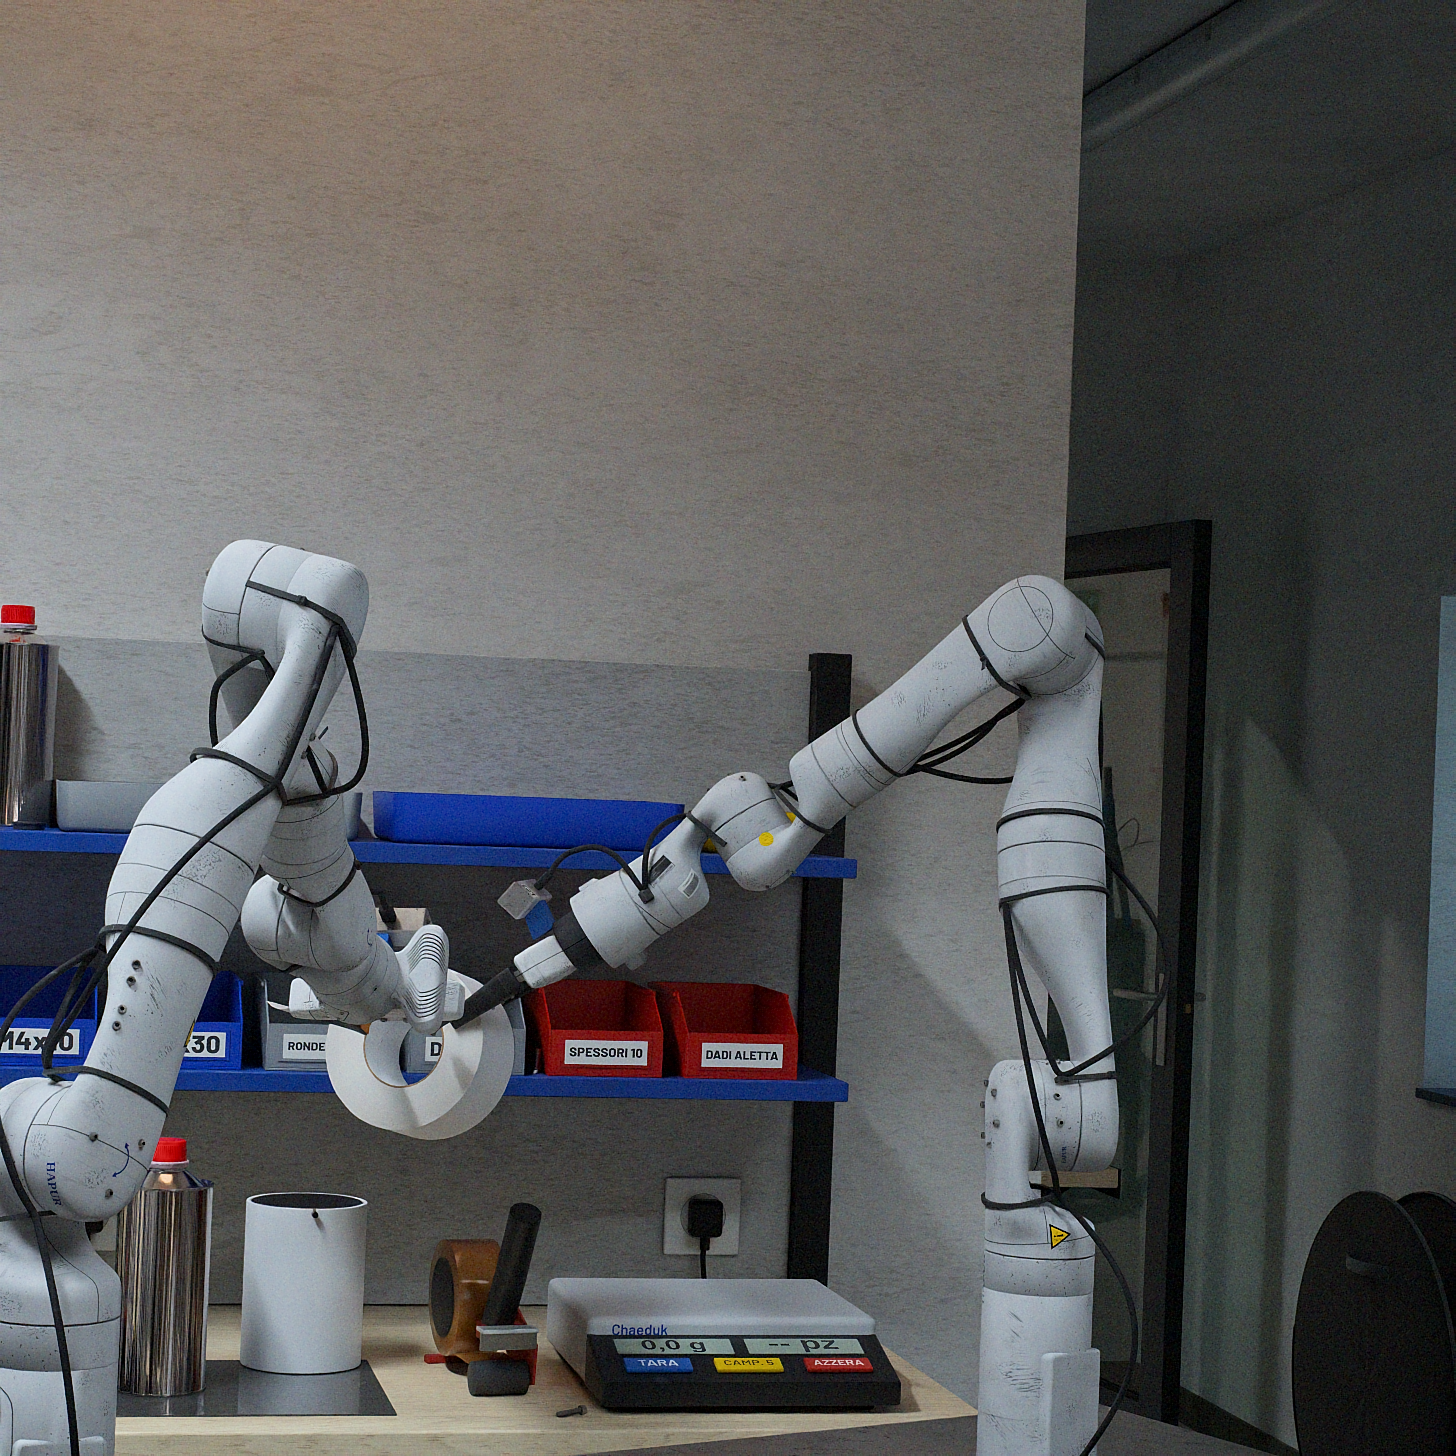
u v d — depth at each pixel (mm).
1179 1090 6800
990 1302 2590
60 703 3271
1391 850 6414
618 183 3439
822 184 3489
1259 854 7098
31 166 3303
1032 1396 2564
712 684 3421
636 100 3443
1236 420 7346
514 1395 2890
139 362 3326
